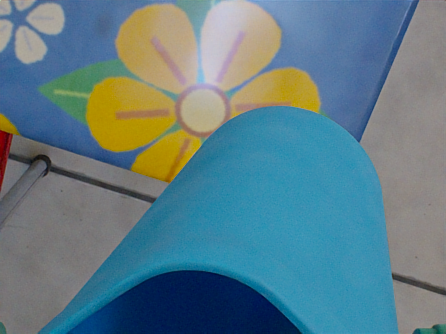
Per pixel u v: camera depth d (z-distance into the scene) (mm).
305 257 167
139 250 170
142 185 1355
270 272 151
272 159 198
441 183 1357
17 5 504
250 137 212
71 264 1400
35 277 1407
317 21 509
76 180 1351
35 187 1355
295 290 153
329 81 521
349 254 184
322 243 177
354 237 192
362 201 210
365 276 184
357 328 165
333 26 510
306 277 161
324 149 215
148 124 529
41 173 1269
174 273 235
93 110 526
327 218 187
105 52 514
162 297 227
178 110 526
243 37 512
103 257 1396
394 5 506
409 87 1305
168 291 230
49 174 1348
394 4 506
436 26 1275
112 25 509
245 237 160
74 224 1376
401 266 1405
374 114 1319
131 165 538
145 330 216
